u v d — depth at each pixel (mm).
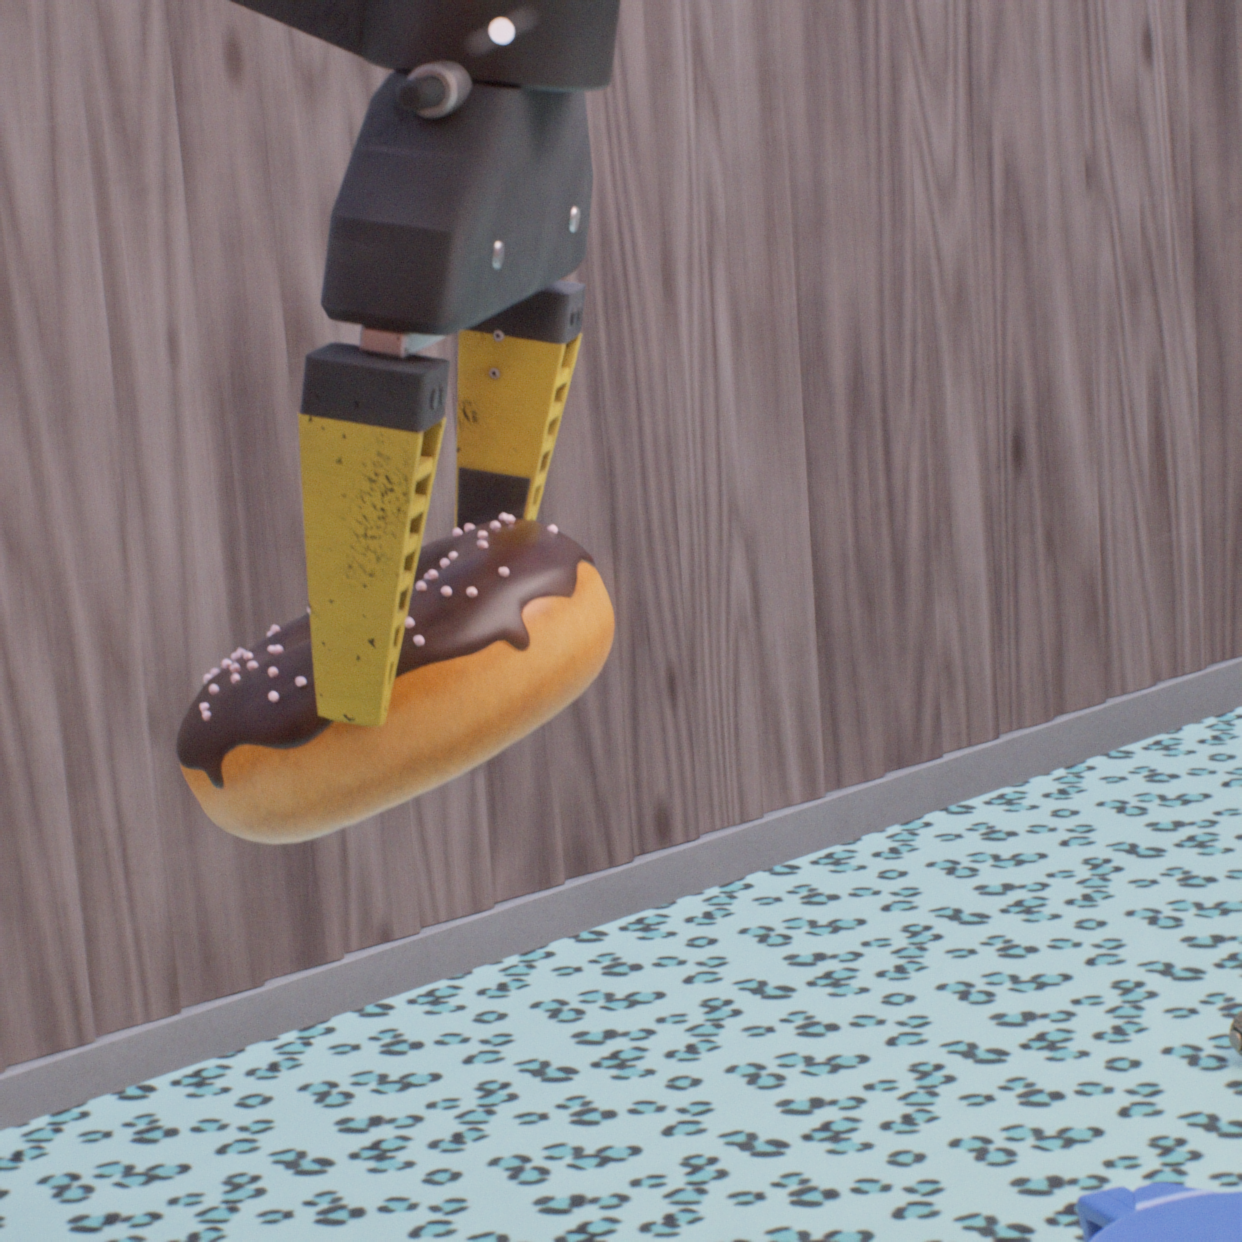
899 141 3750
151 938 3192
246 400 3192
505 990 1278
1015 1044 1182
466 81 677
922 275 3815
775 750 3745
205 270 3147
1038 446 3972
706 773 3678
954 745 3949
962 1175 1070
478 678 700
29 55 2986
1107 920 1309
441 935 3431
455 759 704
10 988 3099
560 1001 1261
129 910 3173
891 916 1333
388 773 701
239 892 3254
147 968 3194
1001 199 3882
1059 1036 1187
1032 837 1424
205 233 3141
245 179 3156
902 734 3884
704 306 3582
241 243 3164
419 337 675
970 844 1421
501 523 747
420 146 670
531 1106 1157
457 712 699
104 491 3093
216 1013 3248
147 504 3134
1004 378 3926
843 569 3780
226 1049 3262
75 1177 1122
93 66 3037
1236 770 1502
